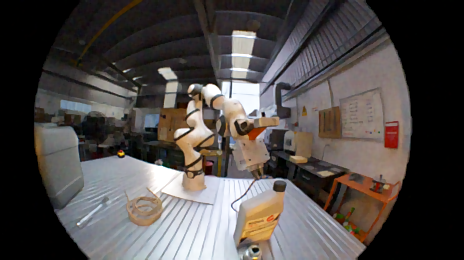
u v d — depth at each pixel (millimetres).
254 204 223
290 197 479
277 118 290
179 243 188
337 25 496
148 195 414
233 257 153
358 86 539
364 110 486
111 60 3581
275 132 2621
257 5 1889
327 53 1065
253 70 5530
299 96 2169
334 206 658
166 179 653
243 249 185
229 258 149
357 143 598
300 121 2141
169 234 217
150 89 7315
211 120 6684
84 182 189
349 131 761
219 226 307
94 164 415
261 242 207
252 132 328
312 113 1694
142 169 701
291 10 1564
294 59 2337
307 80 1836
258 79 6493
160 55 4479
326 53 1091
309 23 1194
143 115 7094
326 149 1226
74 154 148
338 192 684
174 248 160
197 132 612
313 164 1161
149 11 1766
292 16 1681
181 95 7076
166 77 6760
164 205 379
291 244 158
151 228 213
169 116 2306
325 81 1228
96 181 277
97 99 4181
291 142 1726
